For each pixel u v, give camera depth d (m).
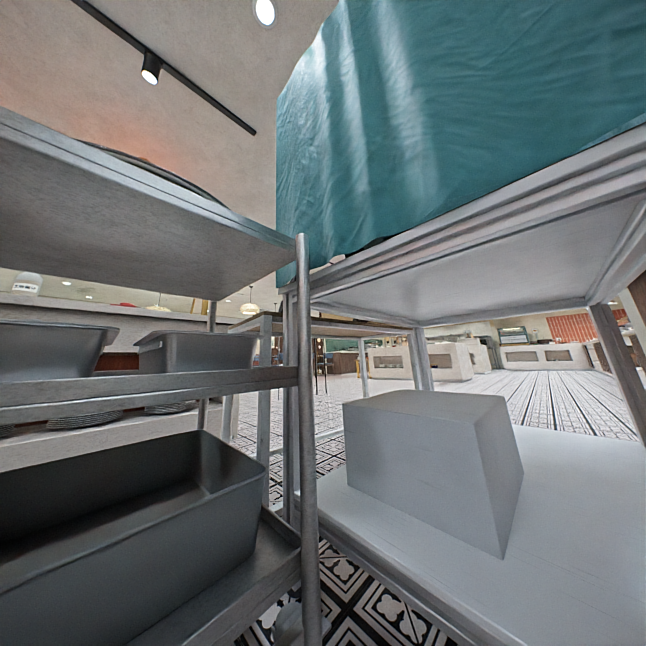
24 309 0.719
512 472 0.424
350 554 0.343
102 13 0.912
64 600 0.198
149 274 0.507
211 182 1.785
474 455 0.324
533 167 0.245
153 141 1.444
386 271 0.383
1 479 0.371
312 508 0.305
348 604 0.403
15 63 1.055
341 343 7.710
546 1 0.253
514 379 3.851
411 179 0.346
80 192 0.264
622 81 0.199
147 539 0.242
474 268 0.465
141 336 0.915
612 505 0.384
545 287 0.616
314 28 0.975
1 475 0.372
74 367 0.252
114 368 1.058
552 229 0.327
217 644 0.222
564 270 0.493
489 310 0.912
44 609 0.190
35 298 0.722
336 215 0.449
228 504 0.303
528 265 0.458
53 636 0.192
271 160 1.607
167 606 0.246
